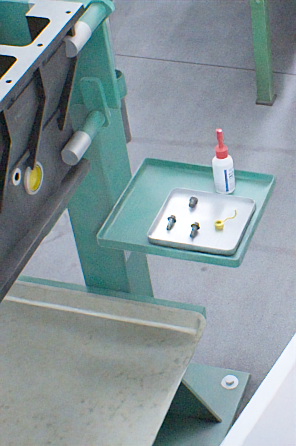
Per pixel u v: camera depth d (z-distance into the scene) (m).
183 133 2.883
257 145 2.821
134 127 2.918
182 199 1.735
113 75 1.480
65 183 1.459
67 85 1.375
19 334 1.763
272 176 1.755
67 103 1.395
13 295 1.829
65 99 1.392
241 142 2.835
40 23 1.313
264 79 2.917
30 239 1.370
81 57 1.472
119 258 1.781
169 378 1.670
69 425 1.606
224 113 2.949
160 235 1.666
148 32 3.331
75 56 1.339
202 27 3.338
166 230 1.675
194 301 2.364
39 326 1.776
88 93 1.498
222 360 2.220
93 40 1.446
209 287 2.397
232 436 1.008
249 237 1.637
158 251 1.629
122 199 1.733
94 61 1.470
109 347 1.729
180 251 1.615
